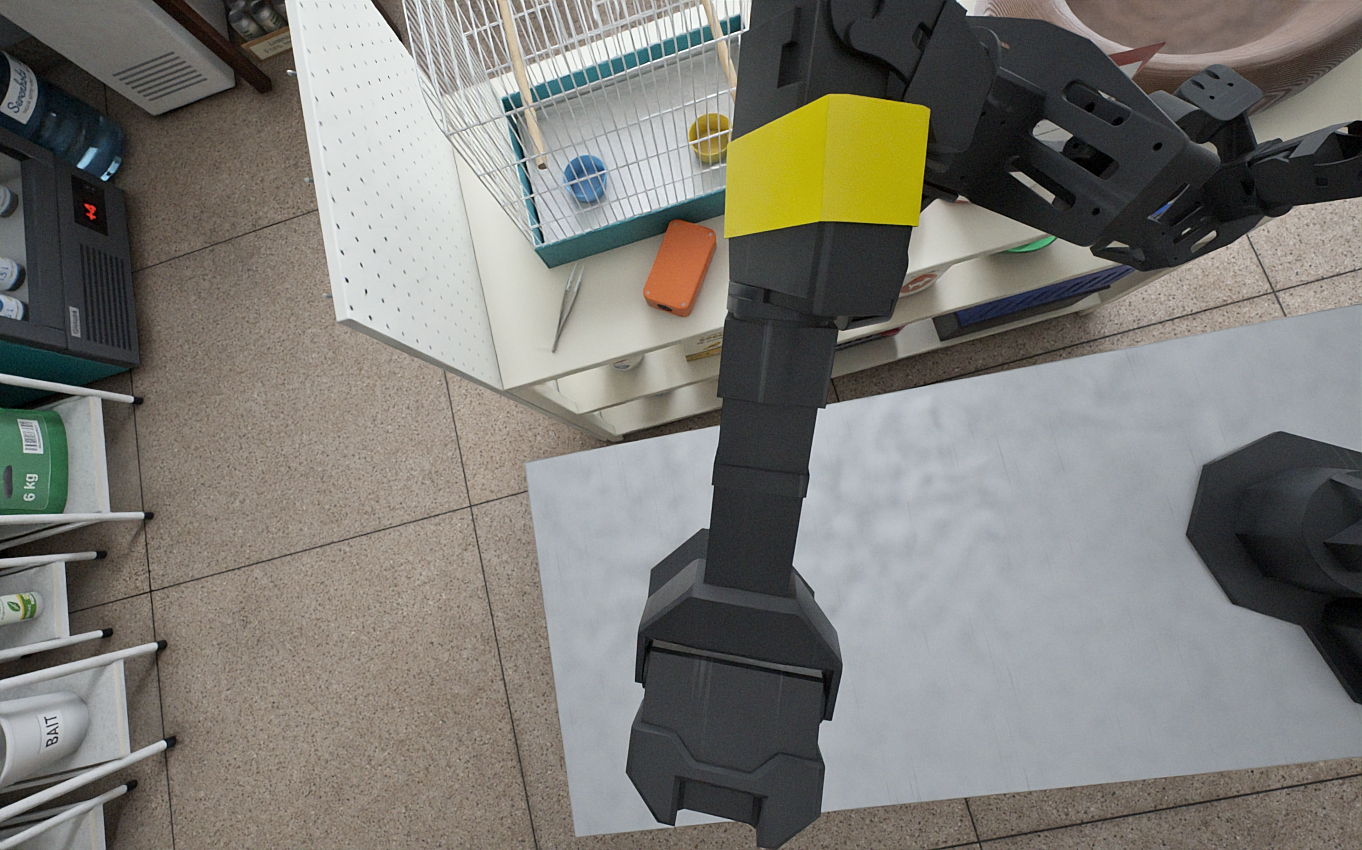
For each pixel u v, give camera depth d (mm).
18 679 1286
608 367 1066
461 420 1579
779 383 236
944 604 684
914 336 1338
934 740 666
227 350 1728
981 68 205
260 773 1526
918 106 185
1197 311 1335
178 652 1612
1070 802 1238
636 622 736
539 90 777
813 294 193
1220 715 627
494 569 1506
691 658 295
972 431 707
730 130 600
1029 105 233
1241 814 1189
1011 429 700
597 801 713
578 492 772
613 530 758
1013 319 1270
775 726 285
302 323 1701
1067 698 651
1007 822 1250
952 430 710
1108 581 661
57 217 1601
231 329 1736
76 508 1555
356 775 1485
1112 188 207
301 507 1617
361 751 1492
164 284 1798
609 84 796
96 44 1612
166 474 1700
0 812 1201
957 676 671
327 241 482
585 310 779
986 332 1314
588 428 1215
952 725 665
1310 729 613
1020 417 700
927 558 694
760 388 238
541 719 1433
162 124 1890
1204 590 646
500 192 632
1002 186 246
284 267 1738
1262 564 625
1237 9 658
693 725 291
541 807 1404
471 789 1436
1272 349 669
